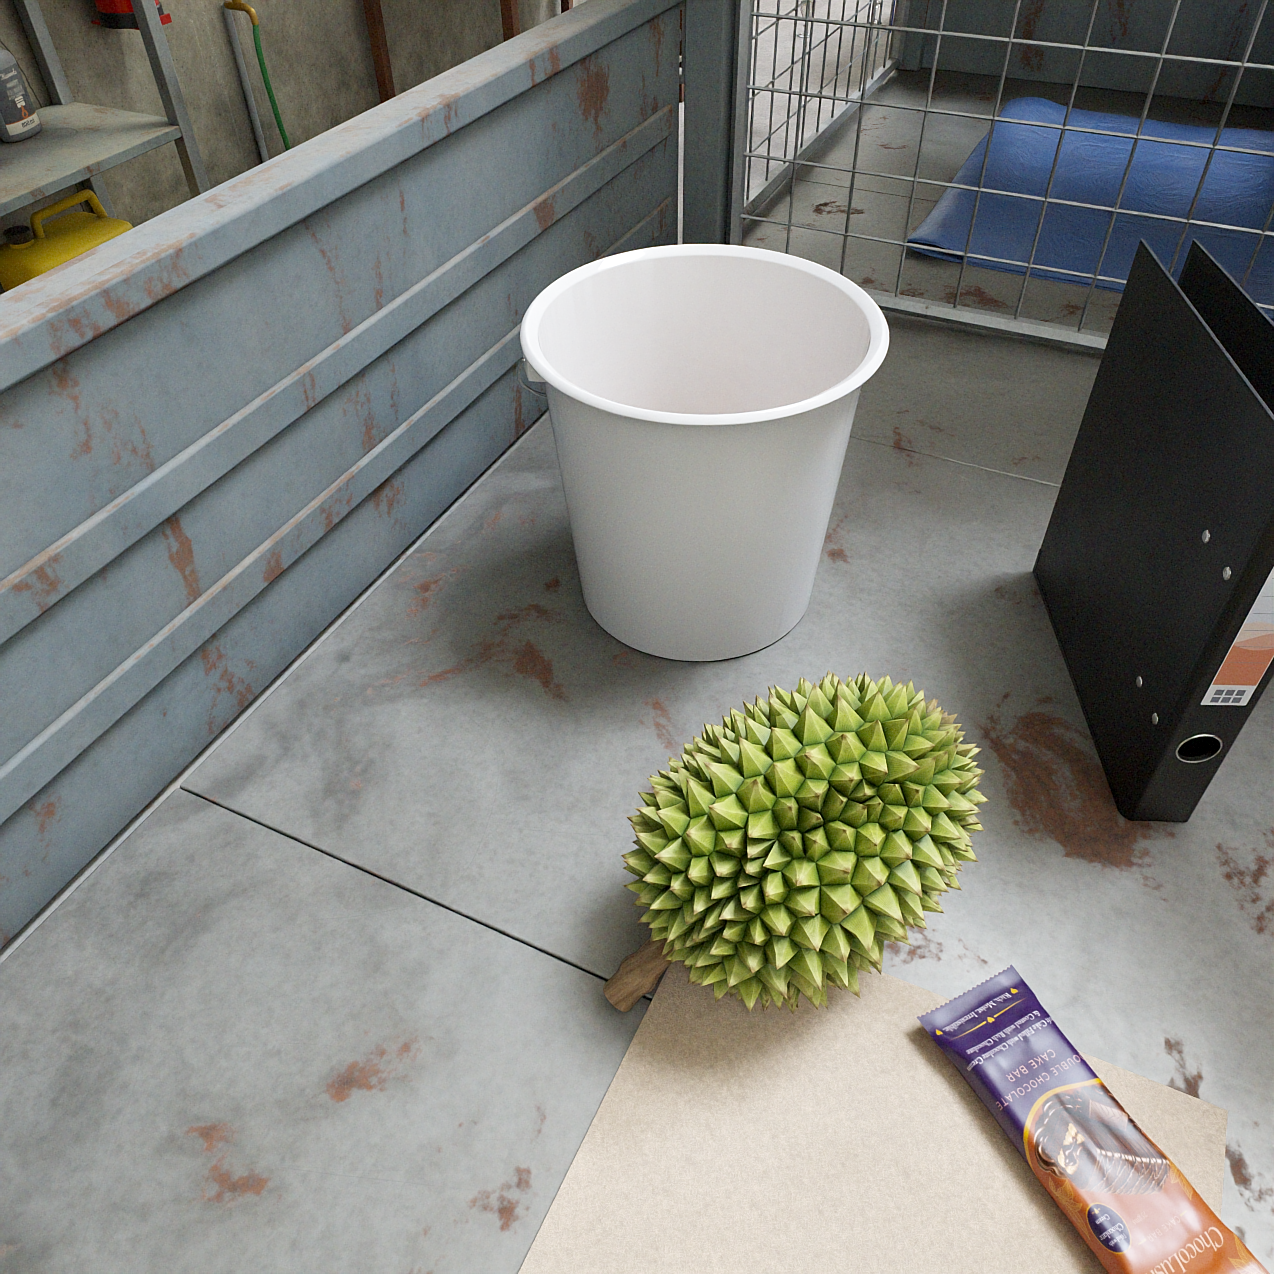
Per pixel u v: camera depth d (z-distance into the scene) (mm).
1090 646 834
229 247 691
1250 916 710
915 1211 577
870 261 1461
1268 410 587
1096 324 1318
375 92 3544
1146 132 1805
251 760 824
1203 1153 597
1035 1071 607
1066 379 1223
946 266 1445
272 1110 627
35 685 663
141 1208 588
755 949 570
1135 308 761
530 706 861
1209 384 651
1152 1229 545
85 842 741
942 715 619
